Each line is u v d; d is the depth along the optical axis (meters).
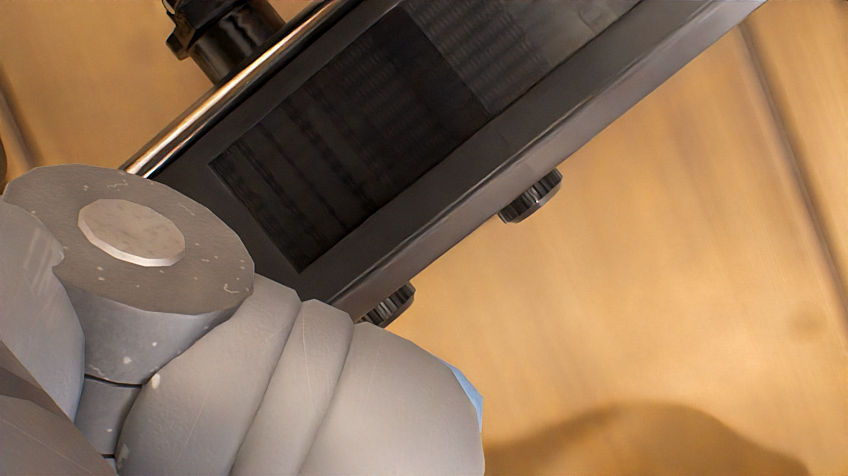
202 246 0.114
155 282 0.107
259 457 0.107
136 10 0.248
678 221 0.243
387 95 0.182
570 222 0.245
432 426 0.110
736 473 0.251
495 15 0.178
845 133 0.236
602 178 0.243
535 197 0.223
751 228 0.241
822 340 0.244
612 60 0.177
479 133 0.180
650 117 0.240
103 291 0.103
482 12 0.178
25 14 0.251
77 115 0.253
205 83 0.249
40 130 0.255
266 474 0.107
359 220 0.186
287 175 0.187
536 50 0.178
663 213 0.243
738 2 0.175
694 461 0.251
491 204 0.185
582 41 0.177
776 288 0.243
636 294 0.246
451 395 0.113
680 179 0.241
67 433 0.051
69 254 0.105
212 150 0.187
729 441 0.250
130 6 0.248
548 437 0.254
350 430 0.108
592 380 0.251
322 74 0.183
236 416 0.107
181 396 0.107
